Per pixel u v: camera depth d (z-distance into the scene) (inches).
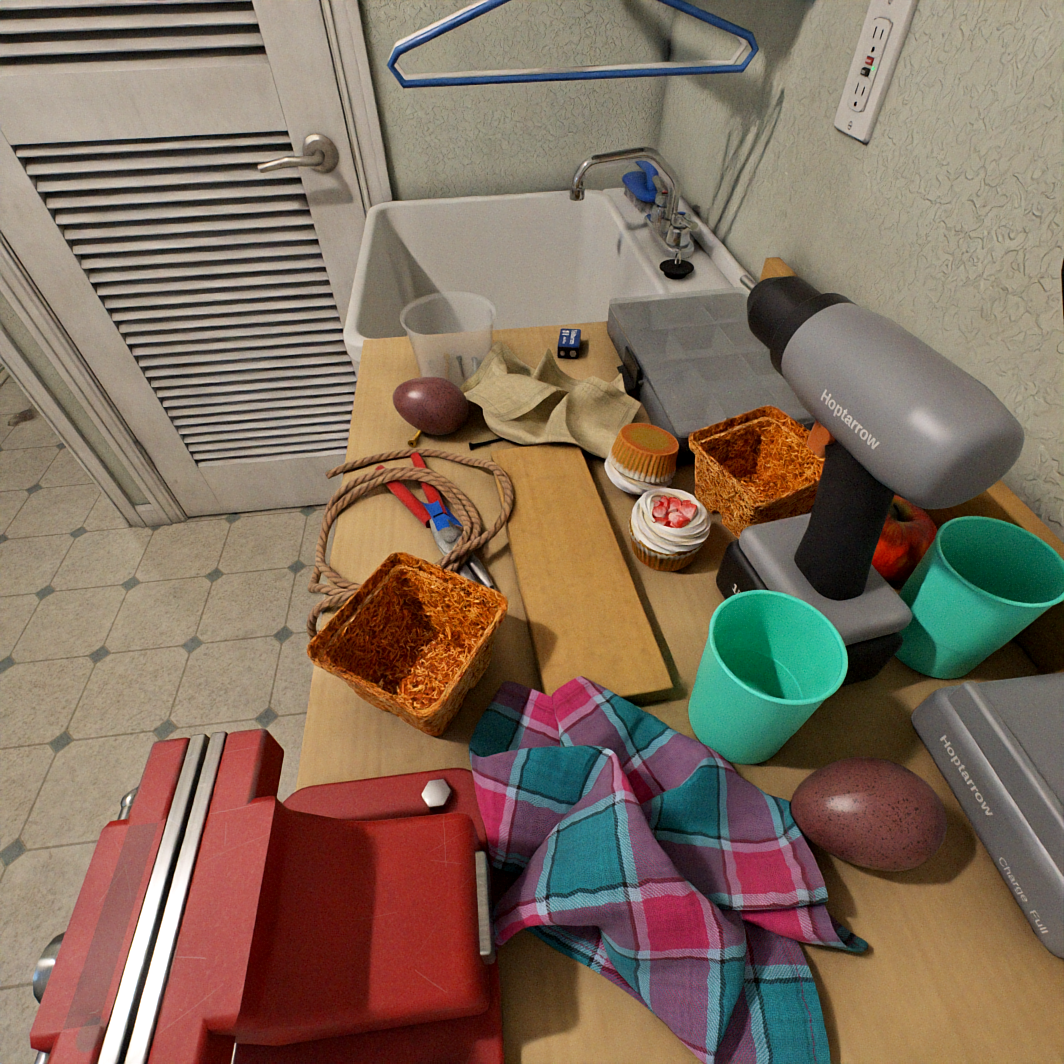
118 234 47.15
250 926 8.62
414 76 26.65
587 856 11.69
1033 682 14.29
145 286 50.59
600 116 45.03
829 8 24.65
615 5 40.36
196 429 61.56
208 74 40.52
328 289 52.46
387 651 16.83
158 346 54.77
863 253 24.07
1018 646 17.17
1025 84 16.62
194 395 59.12
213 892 8.93
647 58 42.73
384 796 14.06
